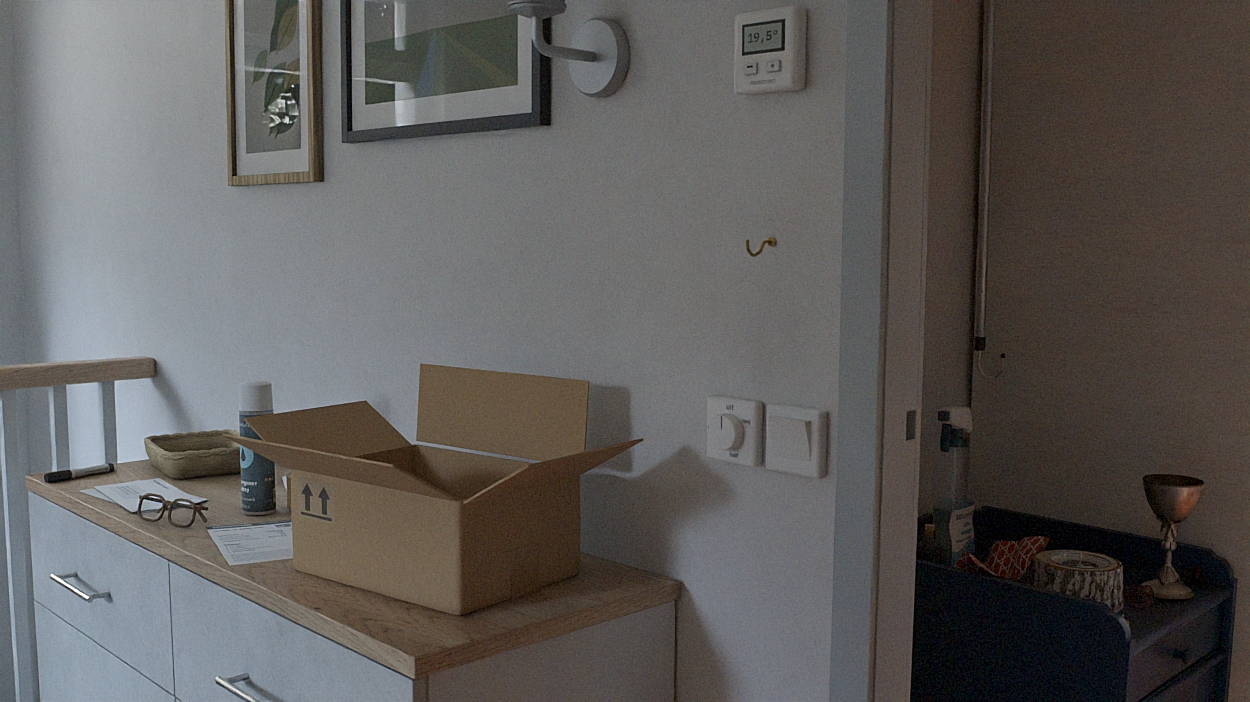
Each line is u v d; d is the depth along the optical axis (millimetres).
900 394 1275
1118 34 1967
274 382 2210
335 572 1462
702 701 1477
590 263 1569
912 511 1322
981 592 1743
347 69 1927
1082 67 2016
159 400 2594
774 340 1357
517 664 1316
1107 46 1982
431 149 1805
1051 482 2110
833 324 1297
